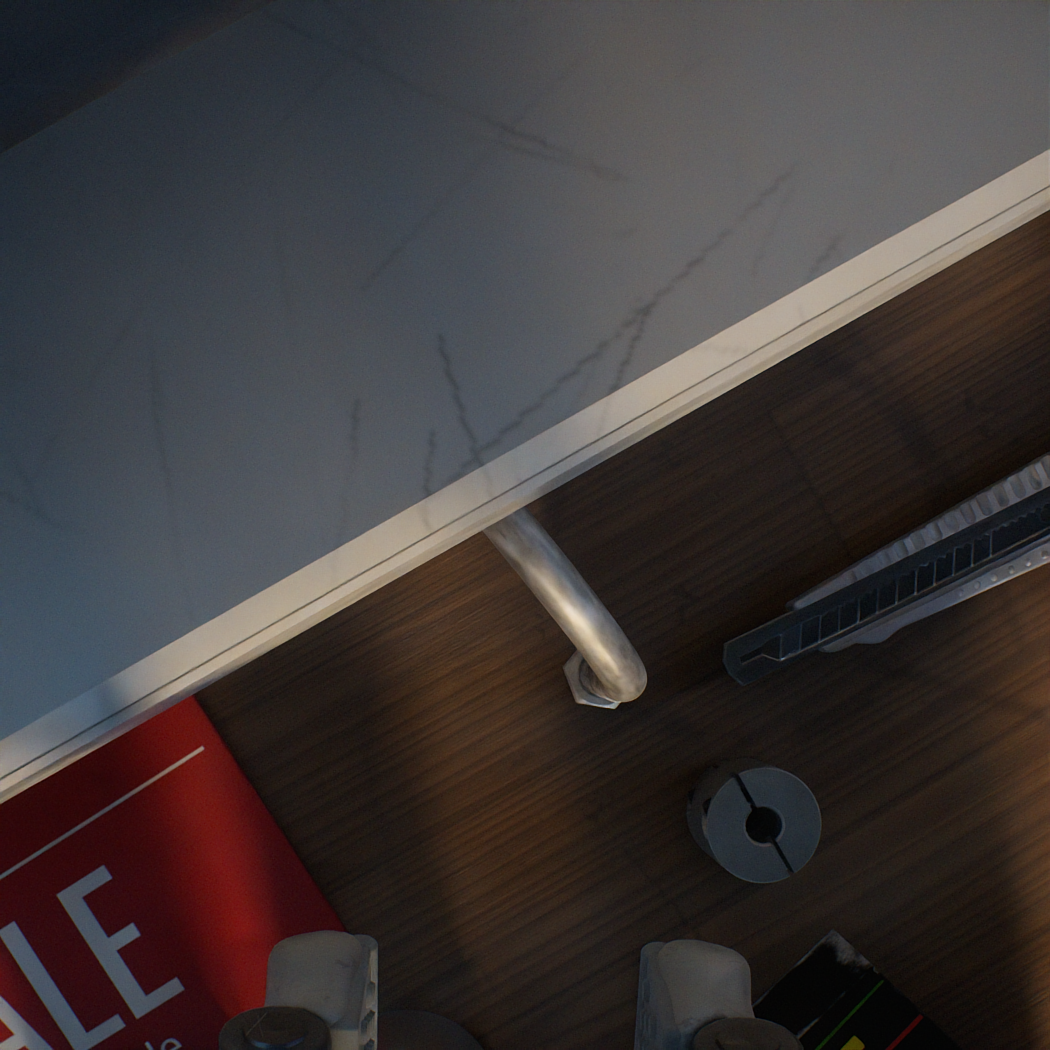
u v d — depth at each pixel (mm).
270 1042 219
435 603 462
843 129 201
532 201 200
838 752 464
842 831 463
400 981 457
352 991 234
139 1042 451
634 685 369
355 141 199
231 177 198
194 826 454
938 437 469
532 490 205
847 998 437
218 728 458
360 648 461
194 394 197
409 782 459
